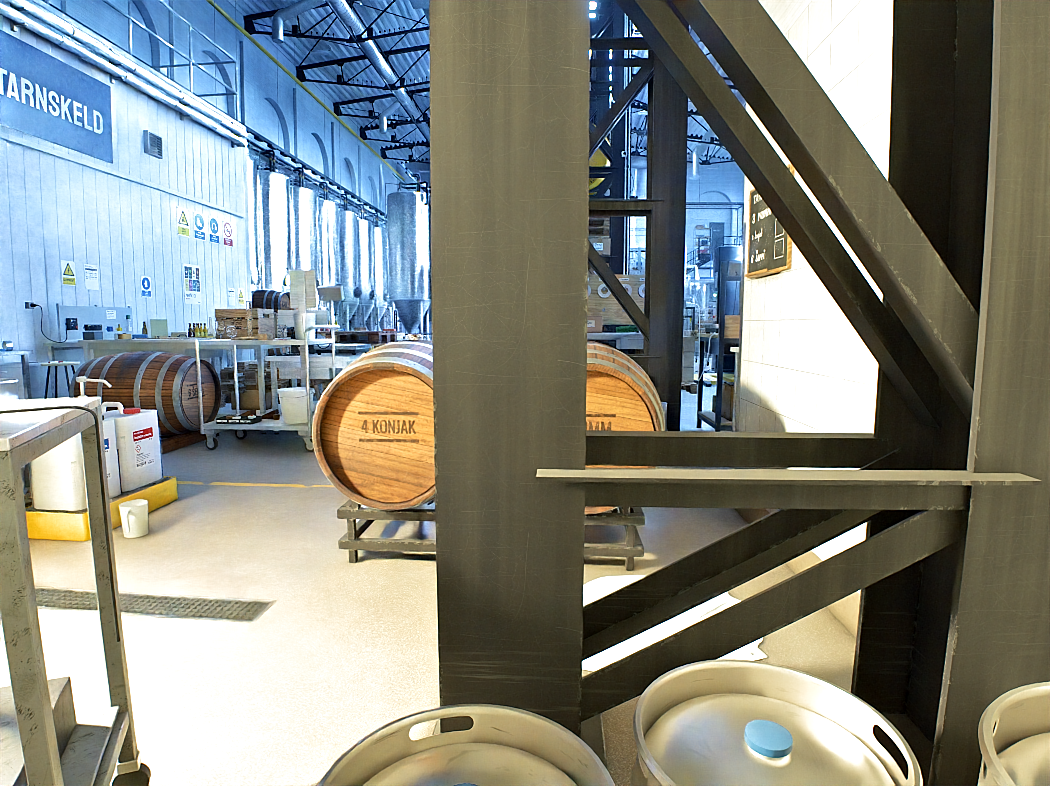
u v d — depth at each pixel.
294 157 22.424
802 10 2.192
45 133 6.011
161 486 3.076
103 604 1.090
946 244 1.250
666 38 1.159
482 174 0.984
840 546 1.903
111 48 6.865
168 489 3.134
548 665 1.076
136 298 7.526
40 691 0.714
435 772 0.825
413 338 2.580
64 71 6.214
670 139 4.564
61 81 6.182
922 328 1.023
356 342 7.058
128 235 7.350
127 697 1.124
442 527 1.057
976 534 1.003
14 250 5.708
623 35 8.045
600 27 8.077
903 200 1.249
